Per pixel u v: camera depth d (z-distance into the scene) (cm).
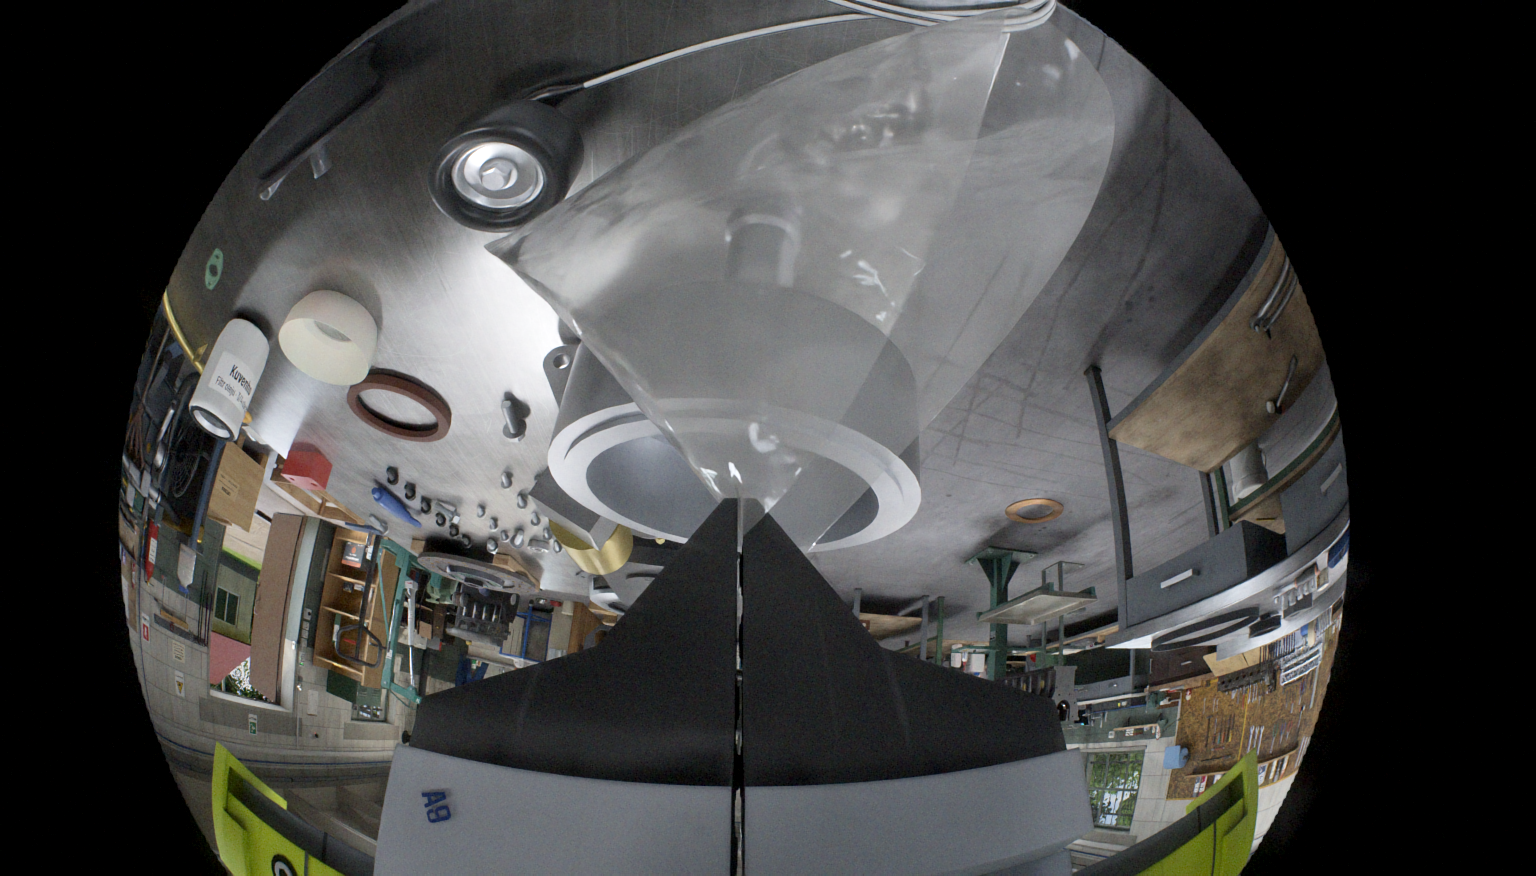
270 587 430.4
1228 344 77.9
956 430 197.0
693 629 7.1
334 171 16.0
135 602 123.2
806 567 8.4
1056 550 304.9
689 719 5.7
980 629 564.6
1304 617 70.2
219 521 253.8
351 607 483.9
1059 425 179.1
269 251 20.0
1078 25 31.1
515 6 9.7
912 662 6.5
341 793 444.5
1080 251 101.7
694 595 7.8
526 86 14.6
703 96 15.8
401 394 37.9
